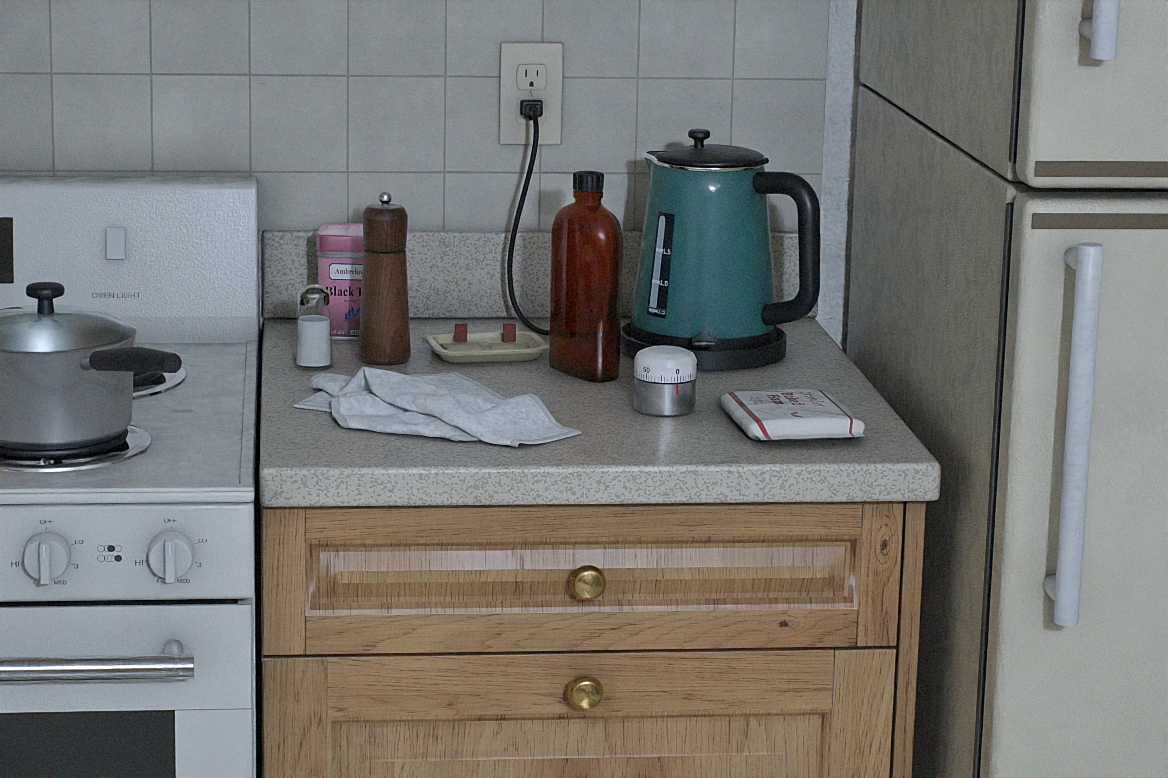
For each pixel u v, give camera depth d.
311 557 2.602
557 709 2.661
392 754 2.657
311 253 3.120
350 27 3.076
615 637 2.649
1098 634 2.523
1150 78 2.403
